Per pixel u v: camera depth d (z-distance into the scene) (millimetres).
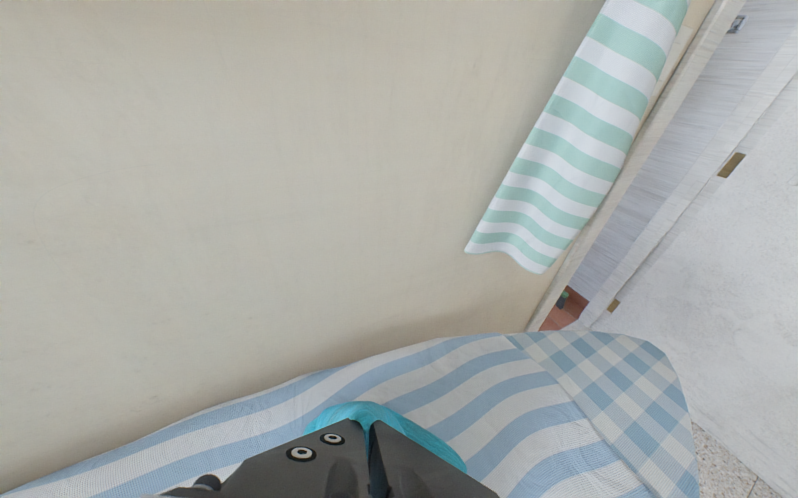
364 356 448
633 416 307
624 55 249
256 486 54
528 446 273
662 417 309
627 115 277
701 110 1042
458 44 231
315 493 55
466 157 308
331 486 63
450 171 308
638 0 230
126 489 219
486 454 264
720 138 939
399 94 230
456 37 226
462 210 357
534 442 276
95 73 145
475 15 224
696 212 1031
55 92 142
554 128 300
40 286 186
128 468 227
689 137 1087
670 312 1132
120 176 174
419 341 514
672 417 310
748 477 985
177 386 293
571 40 286
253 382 350
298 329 334
